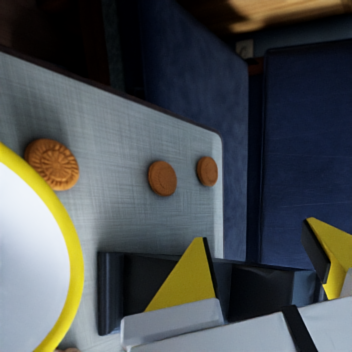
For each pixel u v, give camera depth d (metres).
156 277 0.340
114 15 0.712
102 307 0.355
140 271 0.349
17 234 0.258
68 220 0.269
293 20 1.047
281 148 1.095
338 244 0.128
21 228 0.257
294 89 1.018
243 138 1.068
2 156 0.220
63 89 0.286
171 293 0.108
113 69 0.758
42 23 0.827
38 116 0.273
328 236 0.133
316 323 0.087
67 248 0.275
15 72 0.252
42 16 0.824
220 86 0.915
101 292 0.351
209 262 0.125
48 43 0.848
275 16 1.030
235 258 1.175
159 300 0.105
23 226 0.256
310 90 1.002
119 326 0.370
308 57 0.977
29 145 0.266
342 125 1.000
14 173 0.230
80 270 0.287
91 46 0.771
